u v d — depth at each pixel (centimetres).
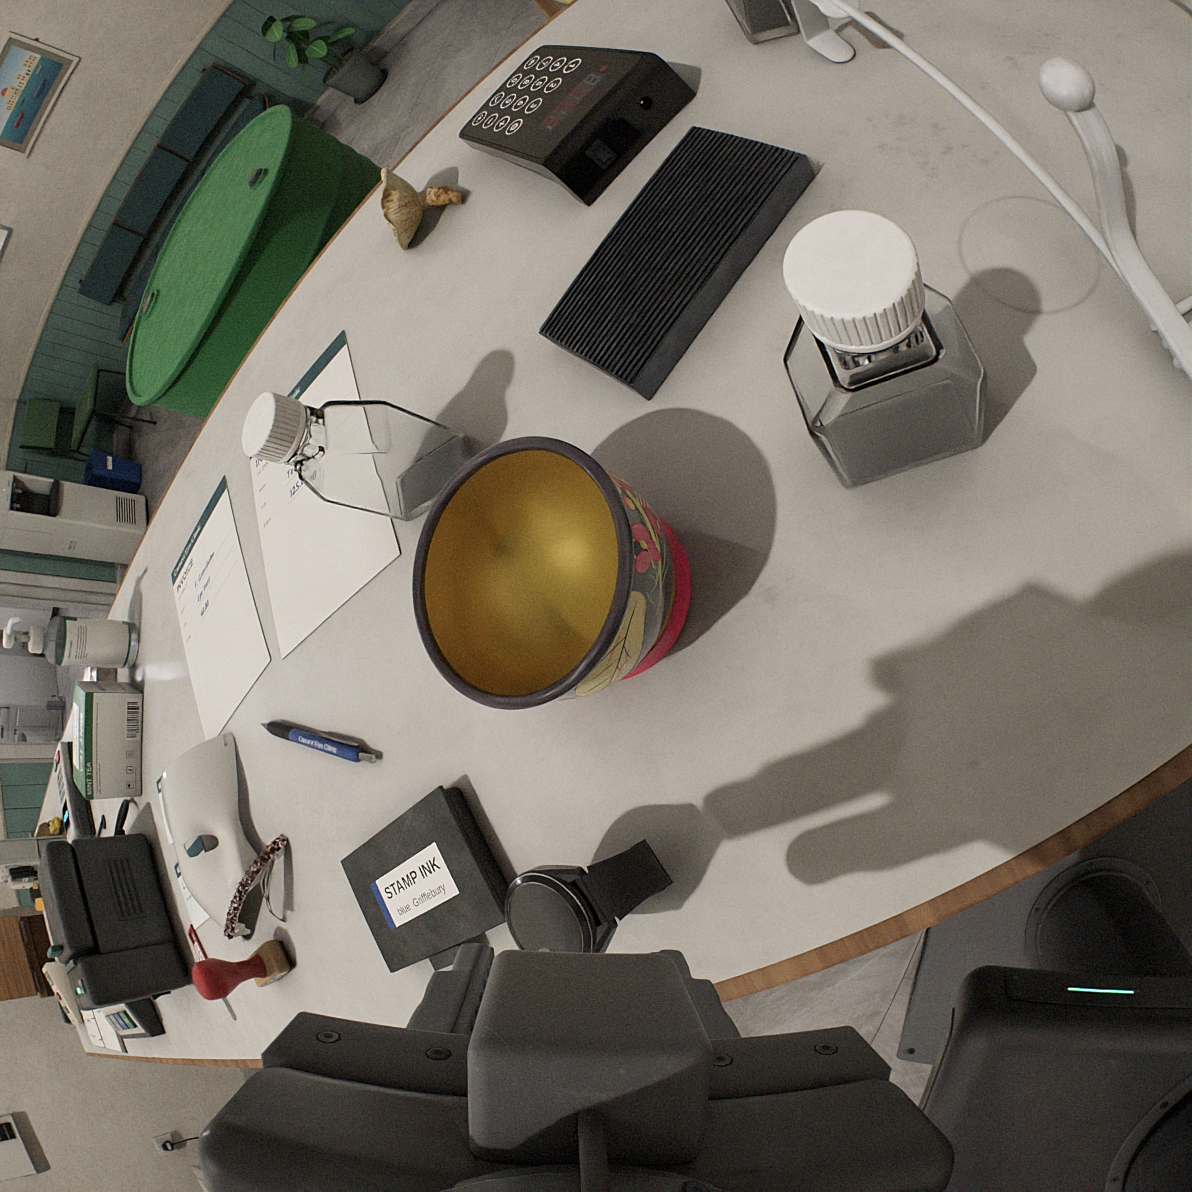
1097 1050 20.0
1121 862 54.3
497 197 34.6
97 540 286.0
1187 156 12.8
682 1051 6.5
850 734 21.6
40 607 452.1
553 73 29.5
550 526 26.5
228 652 47.8
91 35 144.0
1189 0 9.5
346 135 237.7
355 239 43.7
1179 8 10.2
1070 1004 23.3
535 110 29.6
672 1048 6.5
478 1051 6.5
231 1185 5.2
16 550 259.1
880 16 20.6
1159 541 15.5
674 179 25.4
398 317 38.6
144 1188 139.8
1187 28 10.4
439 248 37.2
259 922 43.9
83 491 278.7
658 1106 6.3
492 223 34.5
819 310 11.8
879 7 20.6
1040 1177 19.3
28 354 273.7
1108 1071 19.2
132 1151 148.6
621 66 25.7
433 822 30.8
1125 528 16.2
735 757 24.0
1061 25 14.9
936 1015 65.1
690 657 25.5
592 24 31.9
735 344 25.2
